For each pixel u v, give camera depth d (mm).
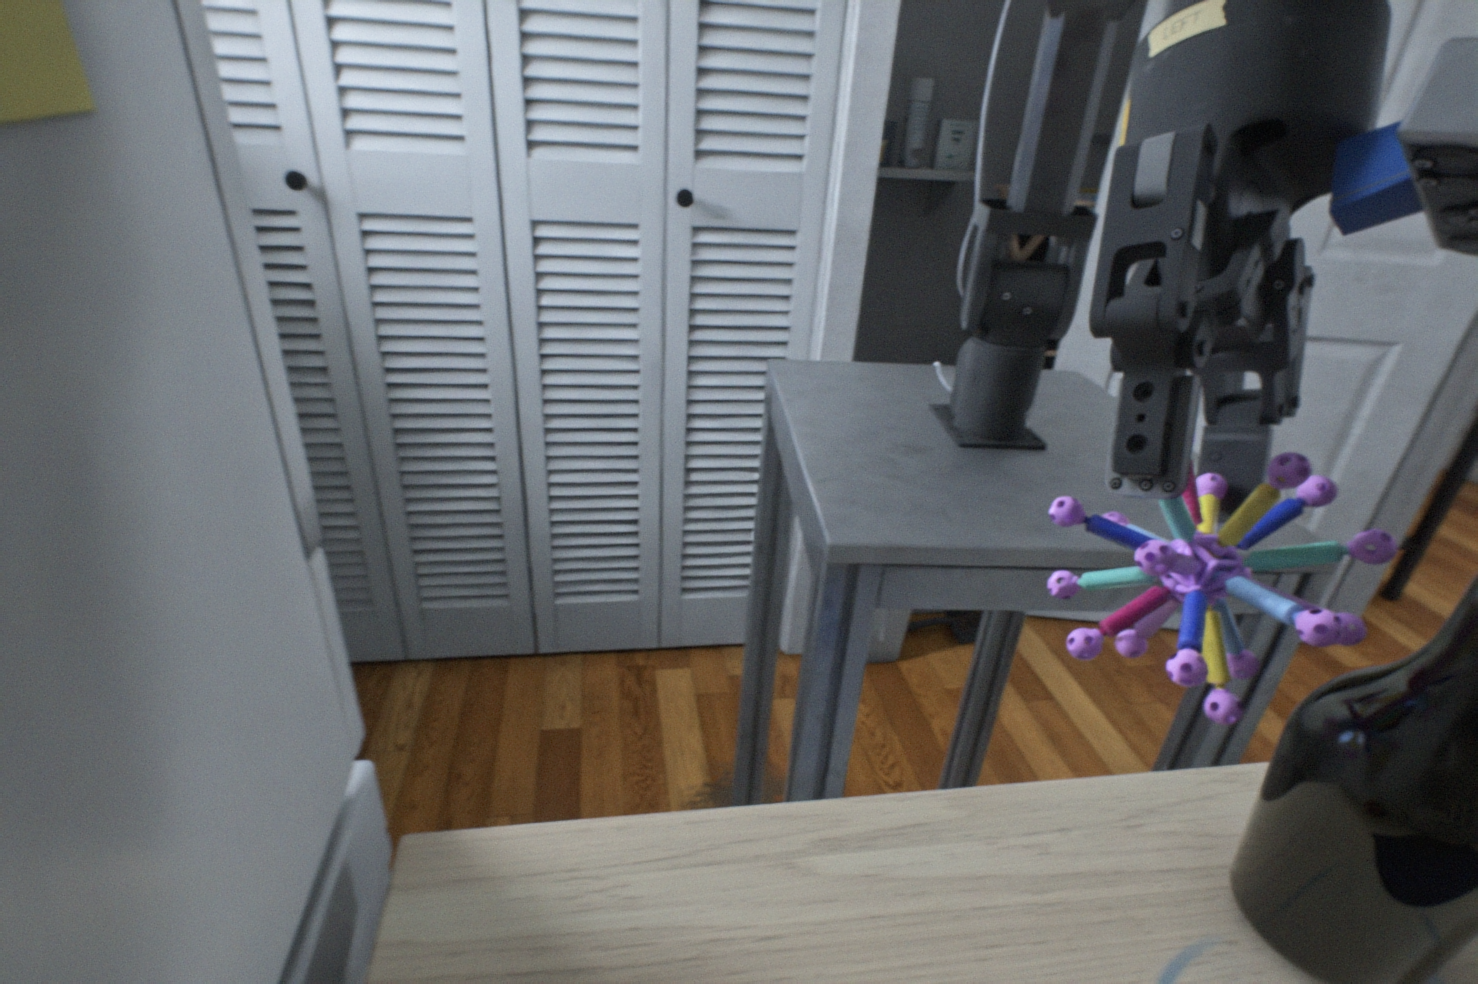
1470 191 215
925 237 2230
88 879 161
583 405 1568
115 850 170
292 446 274
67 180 161
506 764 1543
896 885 315
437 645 1777
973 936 297
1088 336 1739
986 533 545
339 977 307
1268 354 284
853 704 589
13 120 145
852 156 1380
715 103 1342
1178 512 256
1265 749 1702
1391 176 230
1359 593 2054
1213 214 241
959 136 1976
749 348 1563
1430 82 200
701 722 1679
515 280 1424
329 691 304
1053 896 315
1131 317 225
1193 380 234
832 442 677
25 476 147
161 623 190
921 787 1551
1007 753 1648
